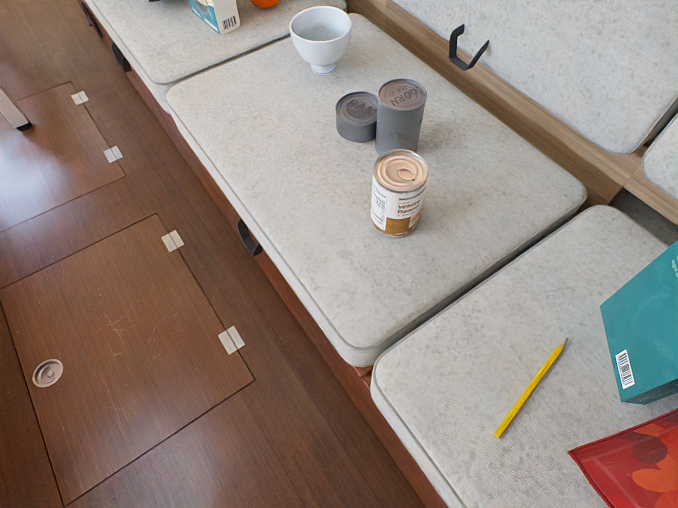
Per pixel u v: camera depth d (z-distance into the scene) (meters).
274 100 0.817
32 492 0.889
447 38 0.837
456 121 0.780
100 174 1.338
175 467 0.907
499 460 0.491
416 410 0.524
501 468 0.487
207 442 0.930
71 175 1.338
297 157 0.739
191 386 0.993
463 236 0.650
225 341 1.047
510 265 0.634
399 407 0.529
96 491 0.887
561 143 0.823
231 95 0.828
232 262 1.164
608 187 0.787
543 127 0.838
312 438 0.930
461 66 0.797
